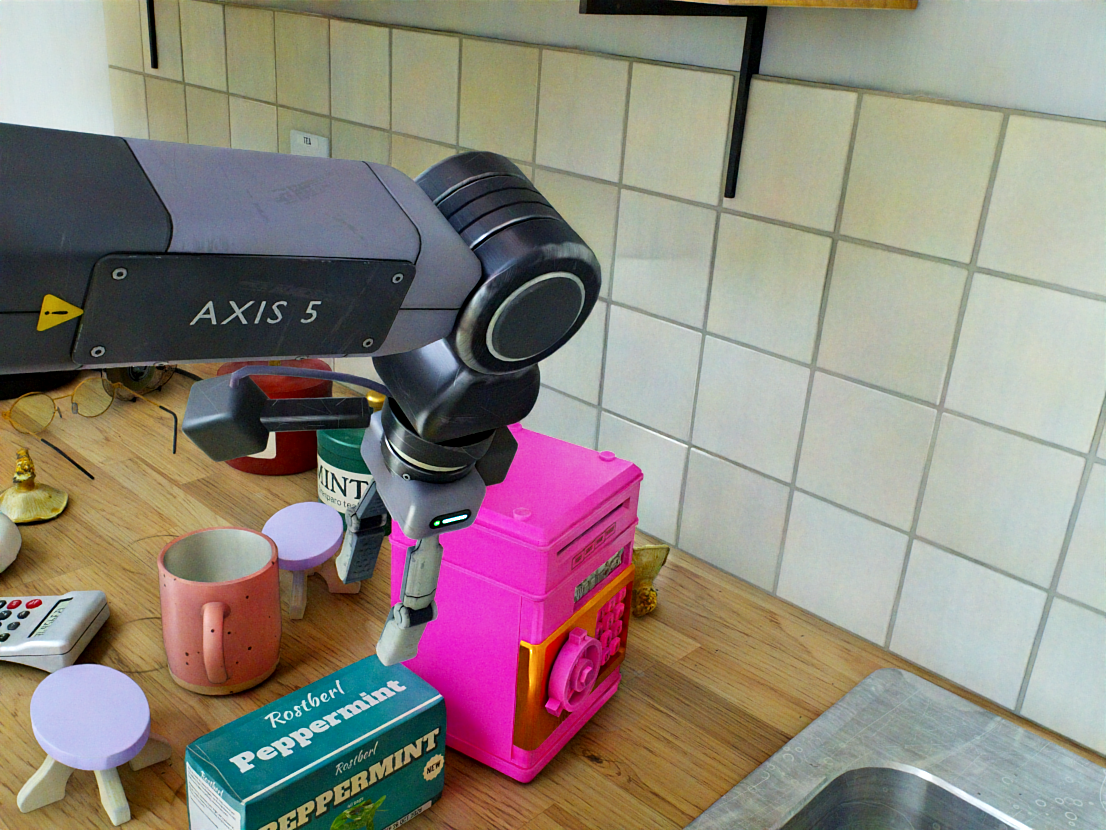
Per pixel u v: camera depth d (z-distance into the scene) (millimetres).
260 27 1224
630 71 884
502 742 680
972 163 709
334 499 961
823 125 775
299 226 297
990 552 766
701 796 687
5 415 1079
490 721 680
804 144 789
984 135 699
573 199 959
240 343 306
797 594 893
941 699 791
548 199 980
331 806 595
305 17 1162
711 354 895
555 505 644
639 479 702
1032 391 717
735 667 817
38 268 253
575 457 707
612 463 702
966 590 786
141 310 278
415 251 322
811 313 819
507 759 682
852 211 776
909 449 791
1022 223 696
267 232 289
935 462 779
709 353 896
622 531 704
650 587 877
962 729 761
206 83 1331
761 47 805
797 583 890
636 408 967
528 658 643
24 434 1113
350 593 878
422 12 1049
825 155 780
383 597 875
